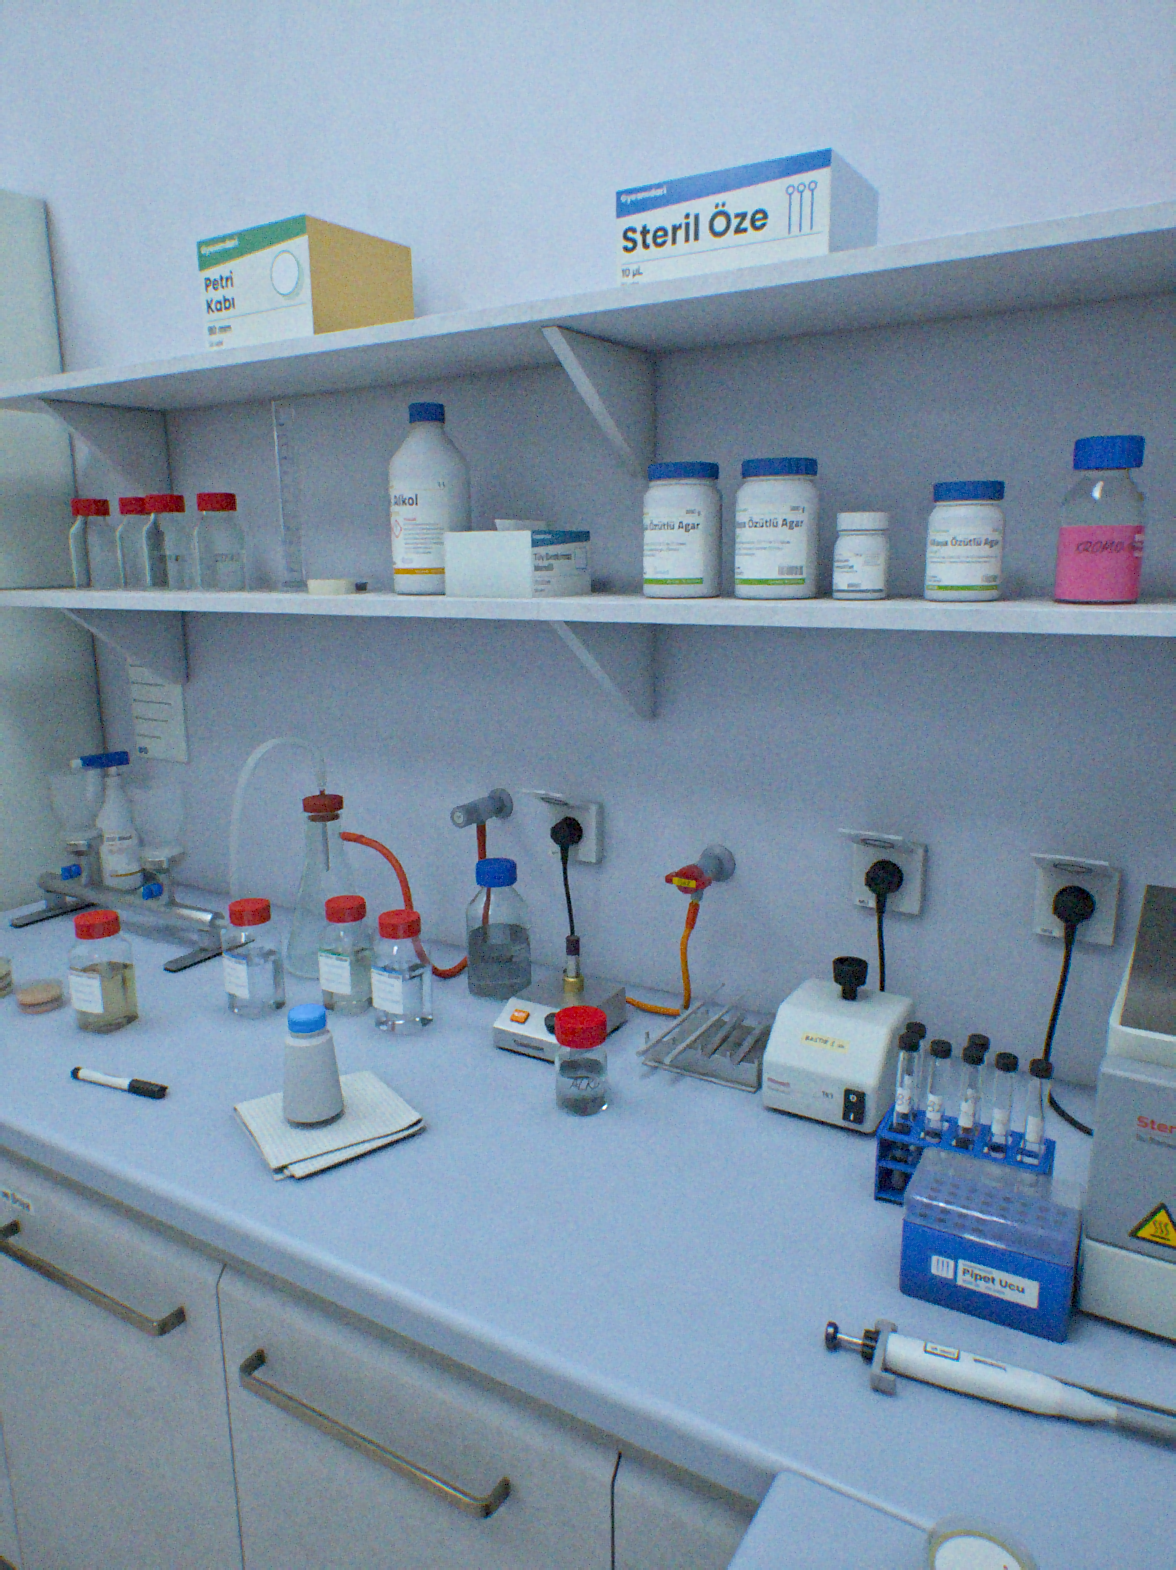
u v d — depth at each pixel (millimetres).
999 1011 1236
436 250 1442
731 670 1331
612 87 1272
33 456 1850
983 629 930
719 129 1216
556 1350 813
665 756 1402
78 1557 1341
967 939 1240
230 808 1872
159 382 1462
